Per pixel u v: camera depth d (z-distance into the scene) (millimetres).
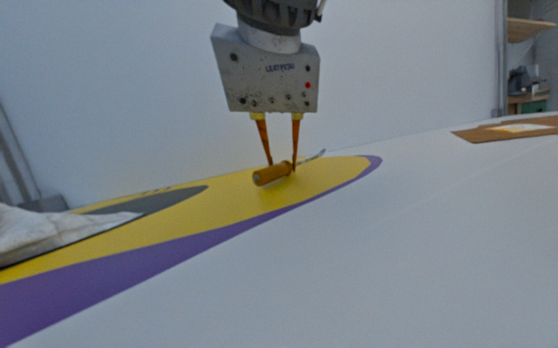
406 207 120
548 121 381
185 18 416
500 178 138
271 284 73
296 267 81
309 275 75
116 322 64
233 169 496
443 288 59
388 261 75
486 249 72
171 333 57
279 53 168
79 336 60
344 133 601
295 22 152
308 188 205
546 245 67
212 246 111
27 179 345
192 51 429
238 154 496
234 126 484
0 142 321
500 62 787
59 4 337
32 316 73
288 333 53
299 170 335
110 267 104
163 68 413
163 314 65
